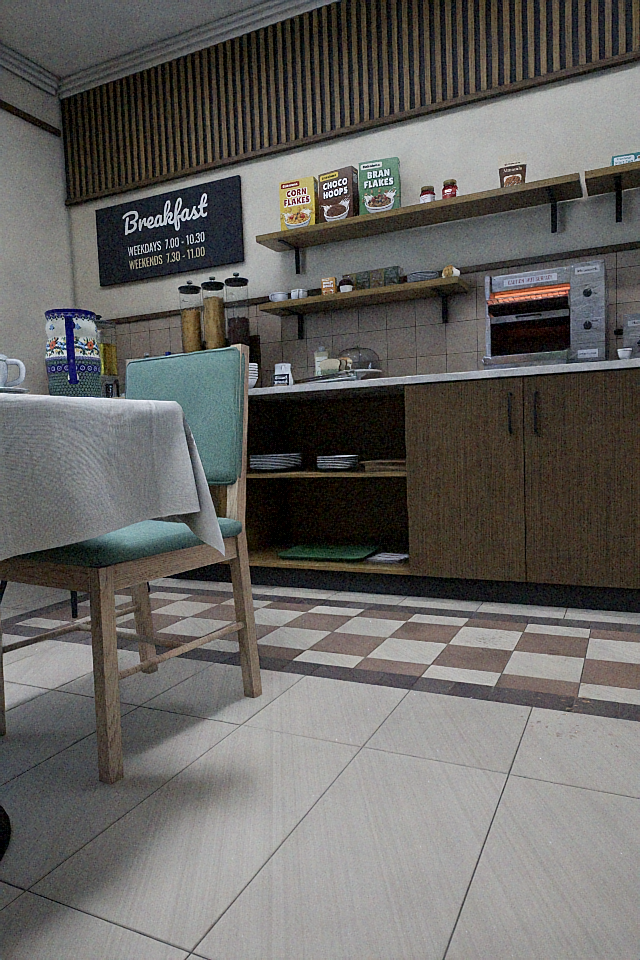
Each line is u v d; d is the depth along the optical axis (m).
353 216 3.196
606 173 2.607
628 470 2.273
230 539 1.645
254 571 3.056
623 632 2.147
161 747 1.467
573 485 2.354
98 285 4.106
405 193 3.216
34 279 3.921
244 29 3.498
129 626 2.444
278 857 1.064
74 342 1.080
